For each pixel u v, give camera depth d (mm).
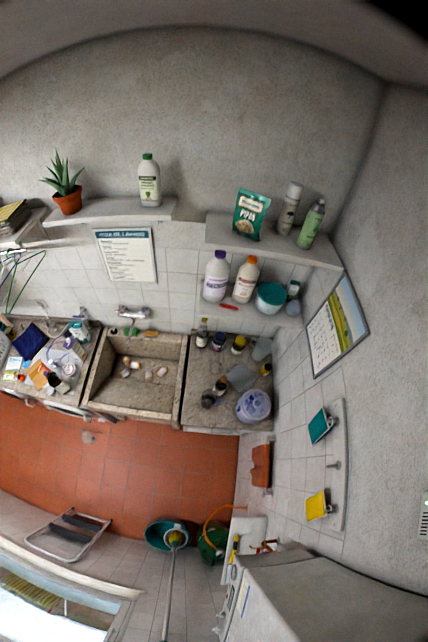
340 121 341
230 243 664
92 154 579
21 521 1159
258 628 196
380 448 399
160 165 622
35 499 1660
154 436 2052
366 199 474
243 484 1573
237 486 1729
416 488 232
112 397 1436
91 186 699
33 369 1418
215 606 605
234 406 1303
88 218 670
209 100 400
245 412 1150
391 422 384
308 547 524
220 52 245
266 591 289
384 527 266
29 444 1952
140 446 2003
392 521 253
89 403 1335
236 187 663
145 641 314
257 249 652
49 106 383
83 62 259
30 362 1452
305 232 614
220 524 1457
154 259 1020
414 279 337
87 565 881
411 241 326
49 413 2137
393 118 205
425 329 308
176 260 1014
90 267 1102
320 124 379
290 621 155
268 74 283
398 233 369
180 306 1317
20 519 1186
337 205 615
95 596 624
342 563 327
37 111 388
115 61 275
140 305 1354
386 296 451
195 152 568
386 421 404
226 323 1408
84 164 613
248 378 1376
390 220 389
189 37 205
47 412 2141
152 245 941
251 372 1392
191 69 309
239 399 1227
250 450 1598
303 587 270
